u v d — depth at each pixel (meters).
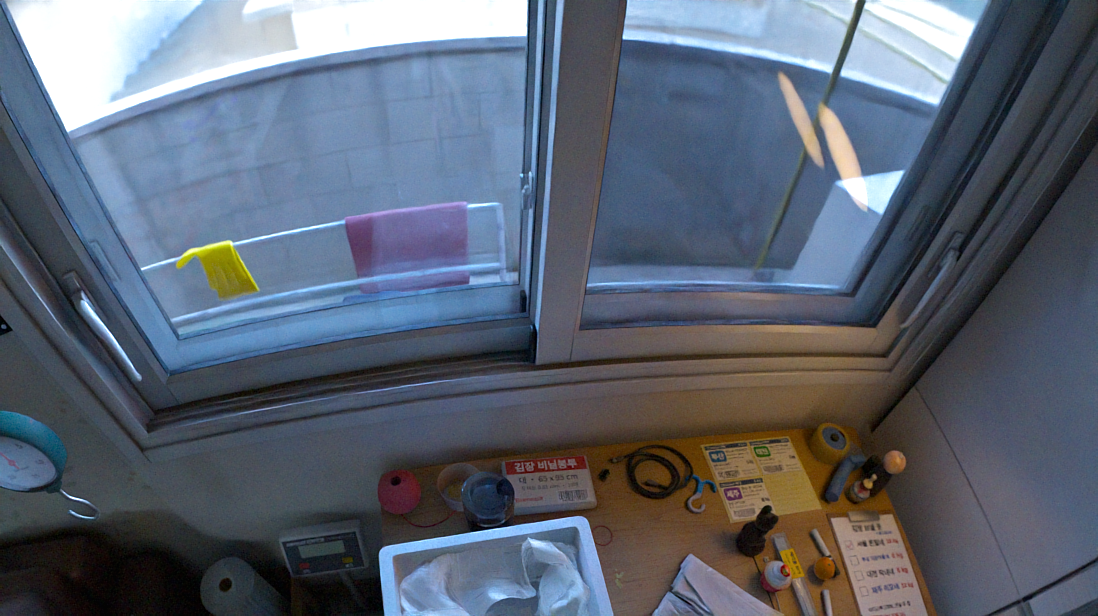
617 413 1.177
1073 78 0.380
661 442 1.257
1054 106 0.444
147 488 1.134
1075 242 0.572
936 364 1.032
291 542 1.319
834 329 1.002
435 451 1.214
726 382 1.097
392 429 1.116
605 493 1.196
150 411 0.986
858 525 1.159
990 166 0.587
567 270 0.821
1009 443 0.861
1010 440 0.857
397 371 1.035
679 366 1.051
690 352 1.037
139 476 1.087
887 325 0.986
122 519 1.228
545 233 0.755
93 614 1.203
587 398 1.115
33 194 0.522
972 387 0.936
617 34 0.474
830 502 1.189
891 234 0.875
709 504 1.184
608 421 1.201
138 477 1.090
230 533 1.393
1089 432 0.653
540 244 0.819
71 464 0.992
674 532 1.154
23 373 0.738
